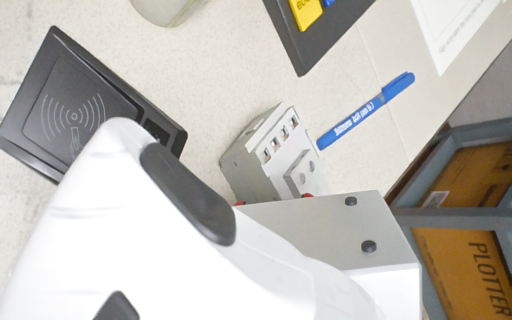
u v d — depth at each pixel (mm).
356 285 140
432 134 523
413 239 1588
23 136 308
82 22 343
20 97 308
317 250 188
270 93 420
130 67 359
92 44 346
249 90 409
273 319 109
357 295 135
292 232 205
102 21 350
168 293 114
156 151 128
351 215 213
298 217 218
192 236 113
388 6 499
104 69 333
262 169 333
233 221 128
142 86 363
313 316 113
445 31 540
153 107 346
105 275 118
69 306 121
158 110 349
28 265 124
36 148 312
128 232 116
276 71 424
